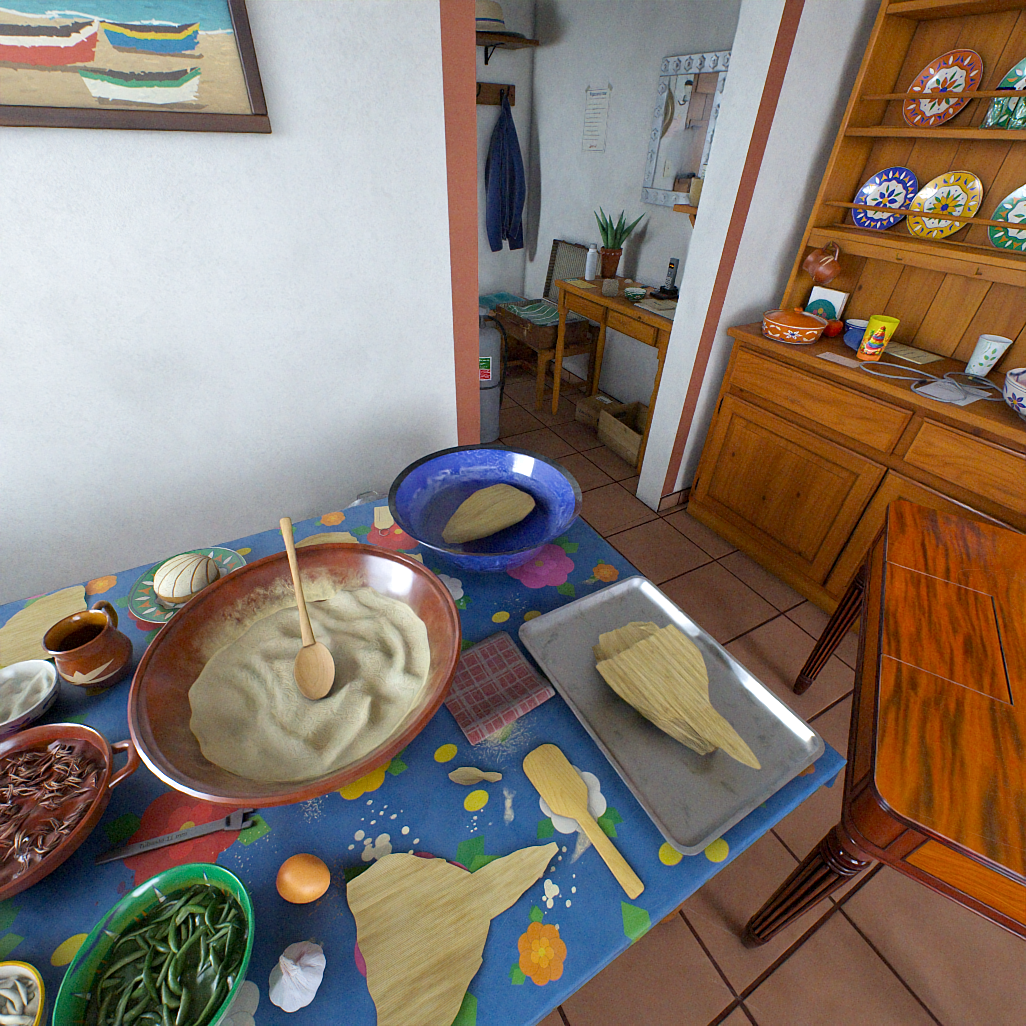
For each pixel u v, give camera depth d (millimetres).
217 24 872
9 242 892
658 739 717
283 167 1028
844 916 1186
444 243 1268
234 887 521
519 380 3670
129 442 1152
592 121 2773
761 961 1115
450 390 1503
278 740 637
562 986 508
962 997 1077
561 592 943
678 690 736
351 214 1133
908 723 772
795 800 658
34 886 561
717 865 597
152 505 1251
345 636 764
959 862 675
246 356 1179
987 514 1402
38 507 1131
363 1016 487
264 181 1025
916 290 1725
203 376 1156
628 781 649
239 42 889
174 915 512
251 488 1356
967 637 911
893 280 1773
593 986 1074
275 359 1214
